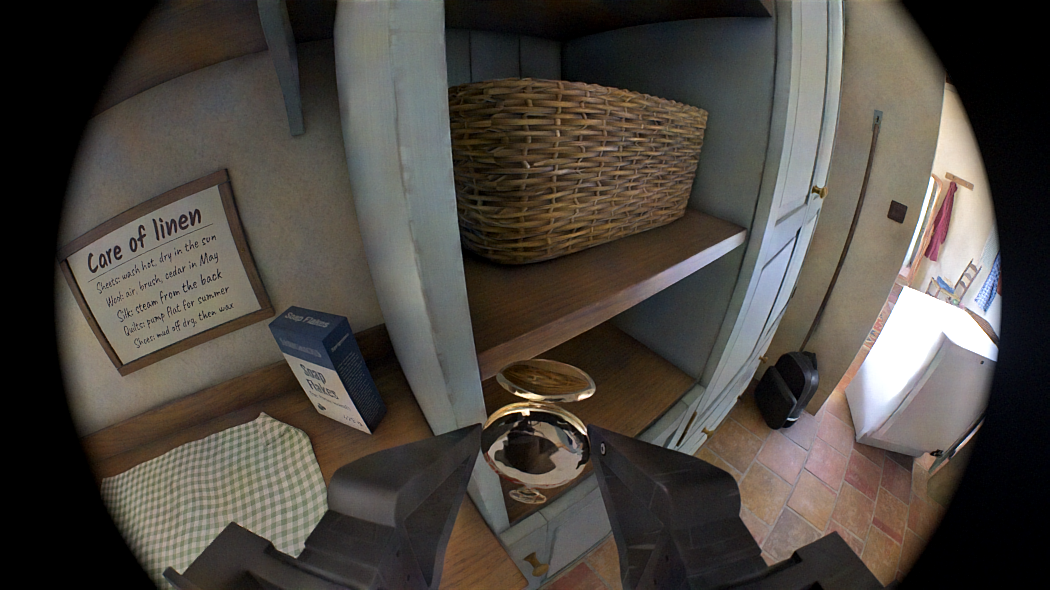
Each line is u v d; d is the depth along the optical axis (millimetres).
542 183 224
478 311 211
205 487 281
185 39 137
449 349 157
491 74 483
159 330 307
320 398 424
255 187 362
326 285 504
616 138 232
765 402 1307
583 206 253
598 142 228
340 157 429
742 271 401
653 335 596
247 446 372
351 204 475
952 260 1495
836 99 583
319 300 505
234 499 284
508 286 239
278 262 432
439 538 78
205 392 379
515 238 243
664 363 571
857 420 1077
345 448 408
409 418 472
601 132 224
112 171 181
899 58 445
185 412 355
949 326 589
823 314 1139
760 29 240
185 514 226
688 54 339
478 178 221
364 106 154
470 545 300
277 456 370
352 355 394
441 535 79
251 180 353
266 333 459
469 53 447
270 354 476
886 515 618
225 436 375
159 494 230
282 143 362
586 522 492
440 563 76
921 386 649
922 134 498
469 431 116
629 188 281
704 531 51
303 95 347
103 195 180
